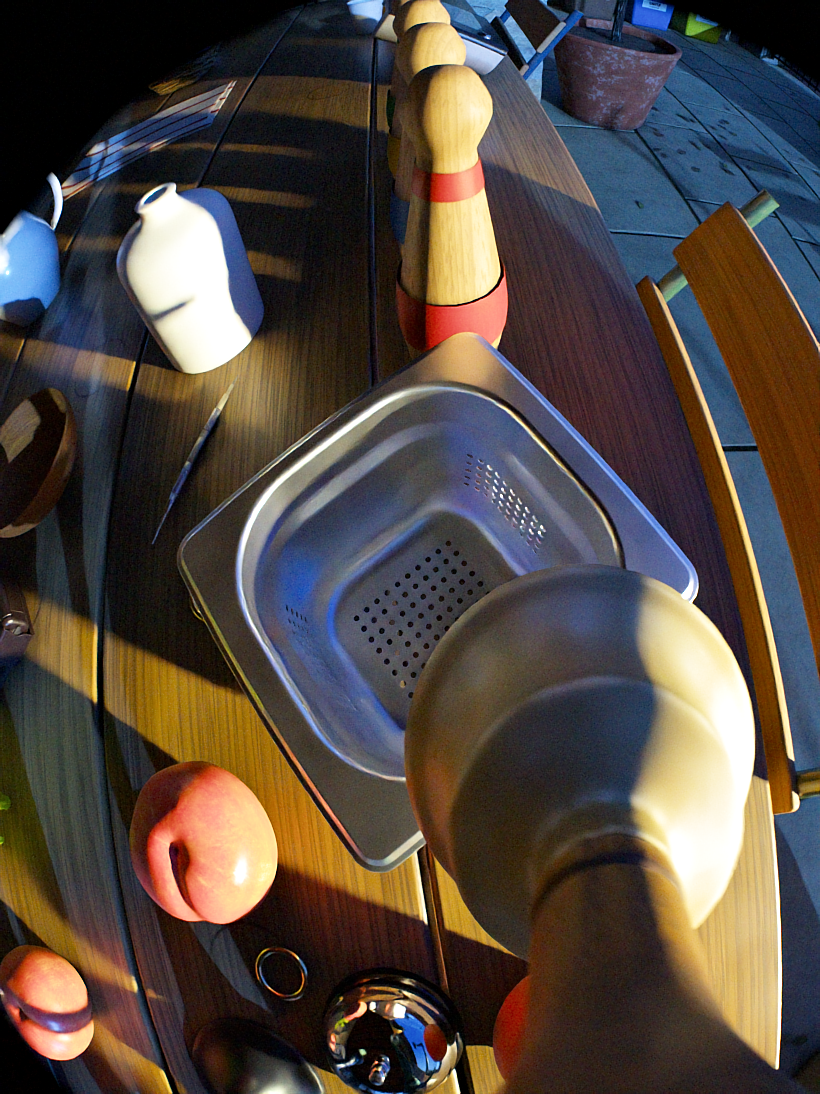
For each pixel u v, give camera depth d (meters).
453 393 0.247
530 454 0.252
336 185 0.427
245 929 0.279
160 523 0.332
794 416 0.319
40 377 0.376
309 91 0.506
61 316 0.397
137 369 0.378
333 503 0.270
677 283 0.412
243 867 0.231
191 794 0.232
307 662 0.258
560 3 2.285
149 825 0.222
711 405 1.254
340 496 0.270
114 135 0.525
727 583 0.334
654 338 0.380
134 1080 0.239
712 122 1.716
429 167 0.199
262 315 0.377
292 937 0.279
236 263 0.308
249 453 0.350
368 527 0.310
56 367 0.378
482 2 0.978
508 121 0.465
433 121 0.167
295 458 0.233
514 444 0.260
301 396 0.360
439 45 0.184
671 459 0.354
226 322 0.336
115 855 0.291
